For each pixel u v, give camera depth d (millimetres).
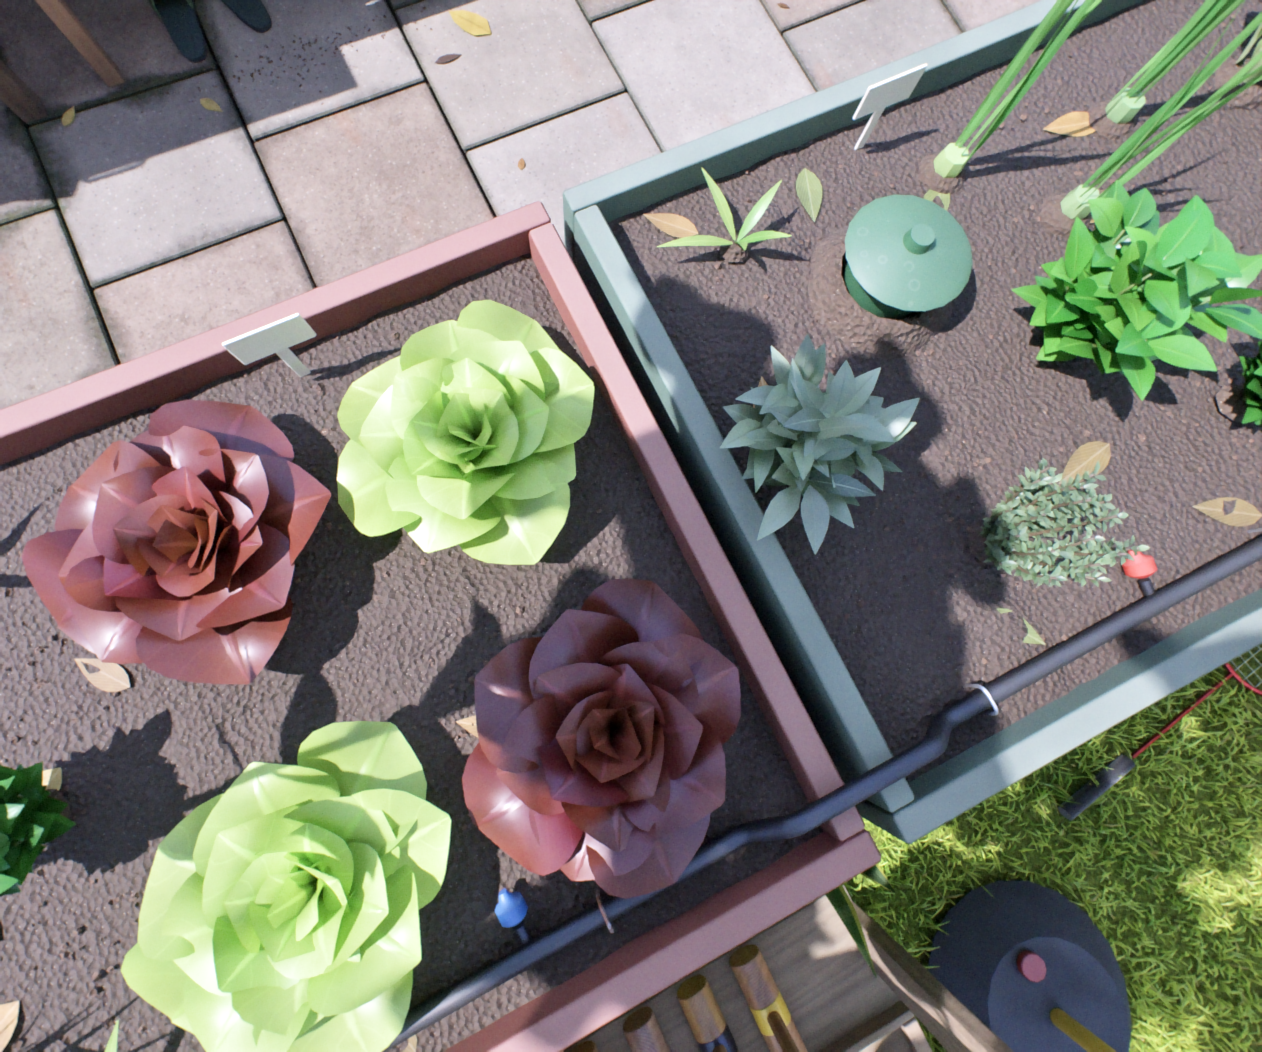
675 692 483
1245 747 1243
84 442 555
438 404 511
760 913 474
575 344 596
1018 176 658
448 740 523
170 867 449
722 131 611
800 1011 1082
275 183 1401
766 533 494
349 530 555
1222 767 1239
